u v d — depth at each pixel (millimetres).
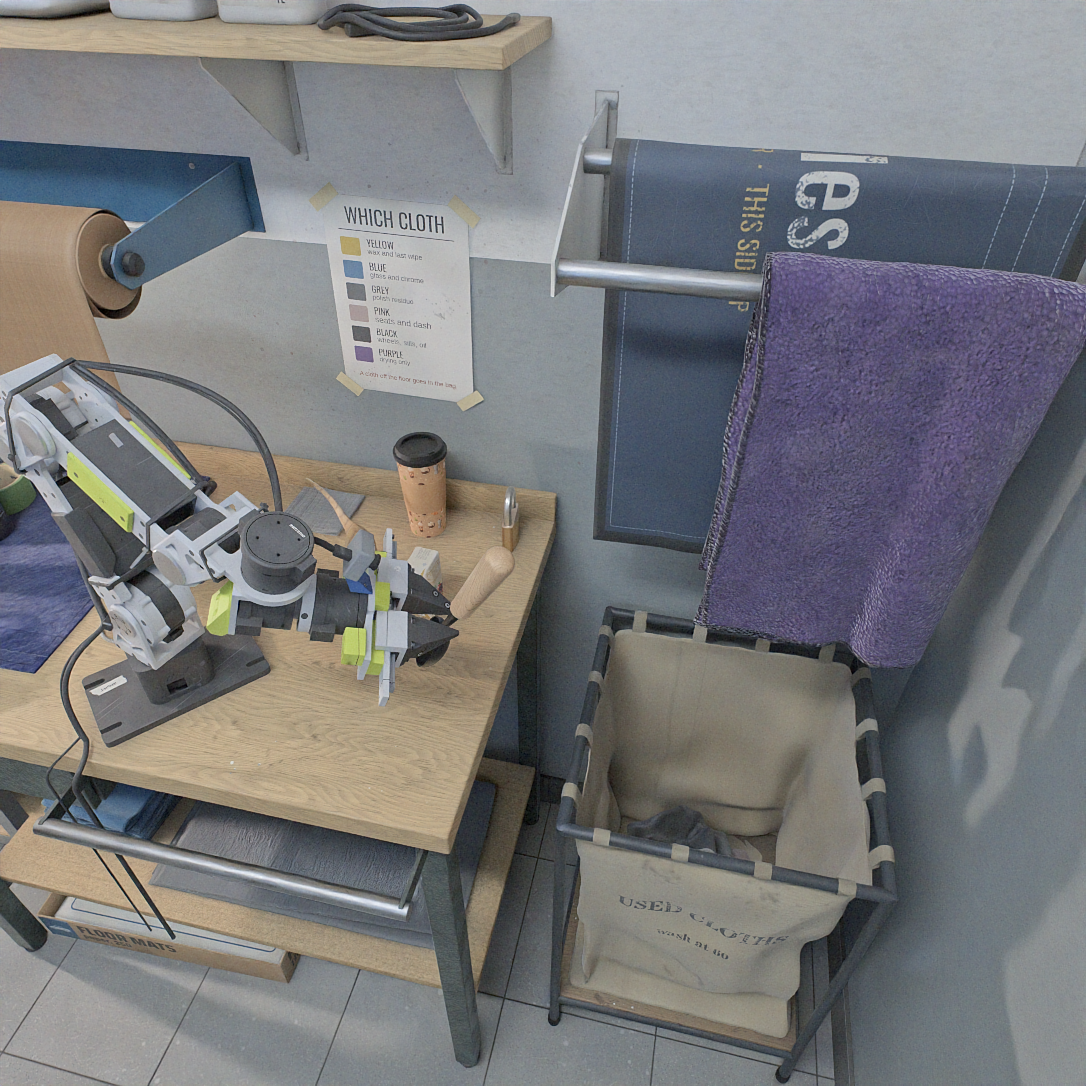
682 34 868
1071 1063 750
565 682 1608
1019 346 697
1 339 936
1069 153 859
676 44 875
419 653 803
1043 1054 799
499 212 1035
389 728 987
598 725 1310
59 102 1073
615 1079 1453
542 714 1692
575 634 1512
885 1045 1245
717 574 921
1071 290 677
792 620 951
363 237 1097
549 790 1854
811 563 896
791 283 708
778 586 931
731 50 867
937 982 1083
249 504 759
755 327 747
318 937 1413
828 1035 1510
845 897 1054
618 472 1042
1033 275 688
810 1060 1477
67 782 1051
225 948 1580
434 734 980
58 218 860
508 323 1133
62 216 862
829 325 722
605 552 1365
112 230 893
